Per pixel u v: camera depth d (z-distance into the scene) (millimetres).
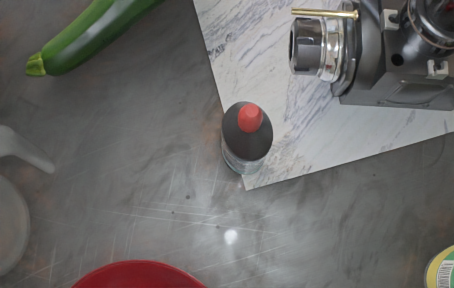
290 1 465
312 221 424
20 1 466
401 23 353
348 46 377
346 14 370
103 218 422
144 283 382
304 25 393
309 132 437
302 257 417
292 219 424
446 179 433
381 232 422
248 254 417
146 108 443
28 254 414
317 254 418
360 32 368
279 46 455
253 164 371
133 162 433
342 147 435
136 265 352
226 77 447
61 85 447
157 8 465
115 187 428
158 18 462
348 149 435
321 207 426
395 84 373
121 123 440
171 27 461
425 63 350
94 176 430
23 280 409
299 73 410
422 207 427
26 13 463
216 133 439
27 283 409
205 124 441
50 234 418
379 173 433
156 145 436
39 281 409
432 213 426
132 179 430
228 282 412
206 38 455
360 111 442
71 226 420
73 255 415
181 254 417
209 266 415
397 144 436
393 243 420
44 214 422
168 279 369
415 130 439
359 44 370
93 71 451
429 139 440
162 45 457
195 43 457
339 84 403
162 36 458
